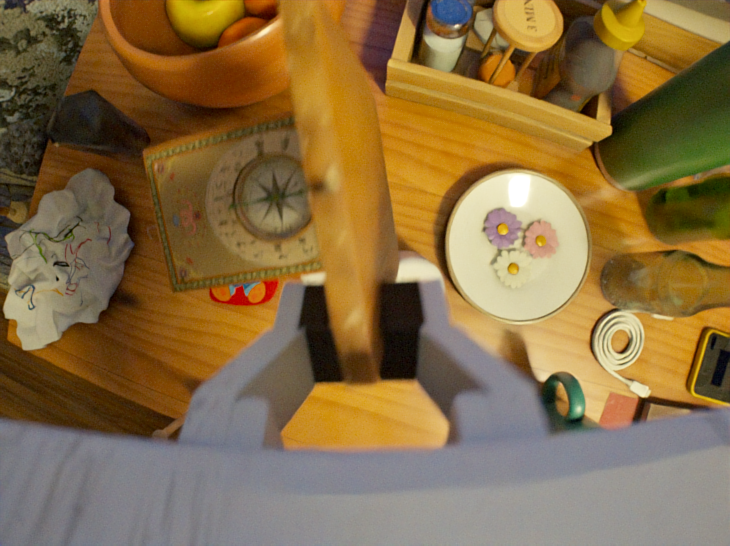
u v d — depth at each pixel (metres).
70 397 1.166
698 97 0.205
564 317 0.365
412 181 0.370
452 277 0.351
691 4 0.288
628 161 0.310
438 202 0.370
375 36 0.370
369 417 0.375
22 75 0.457
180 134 0.381
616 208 0.361
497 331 0.368
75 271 0.387
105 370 0.388
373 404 0.374
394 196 0.371
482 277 0.359
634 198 0.360
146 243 0.384
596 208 0.362
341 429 0.376
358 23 0.371
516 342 0.367
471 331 0.369
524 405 0.060
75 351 0.390
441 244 0.370
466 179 0.368
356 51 0.371
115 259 0.370
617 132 0.313
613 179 0.349
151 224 0.383
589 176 0.362
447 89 0.324
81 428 1.165
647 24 0.313
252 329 0.379
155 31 0.334
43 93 0.507
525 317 0.351
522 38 0.240
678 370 0.359
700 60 0.209
